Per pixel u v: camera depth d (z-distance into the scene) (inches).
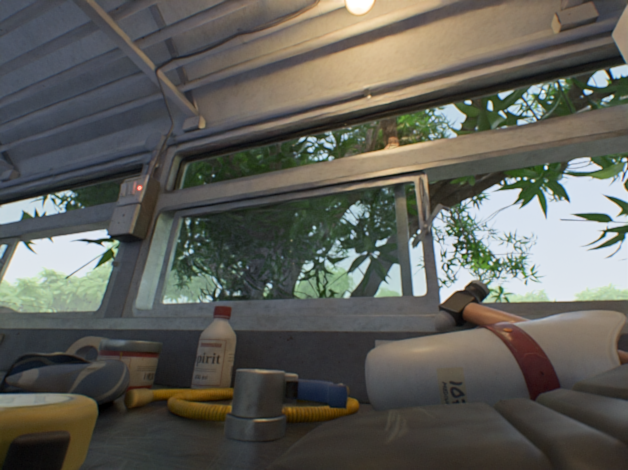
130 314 29.01
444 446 2.15
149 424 10.13
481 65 25.68
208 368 17.56
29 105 42.49
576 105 109.65
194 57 29.55
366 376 13.18
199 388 17.21
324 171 27.30
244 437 8.61
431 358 12.32
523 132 22.20
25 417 4.60
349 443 2.59
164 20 32.29
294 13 25.70
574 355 10.91
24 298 674.53
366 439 2.65
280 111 31.05
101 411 11.97
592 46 22.84
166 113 37.43
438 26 26.74
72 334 28.23
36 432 4.62
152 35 27.83
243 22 30.70
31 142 45.57
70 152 44.11
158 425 10.05
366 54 29.07
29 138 42.11
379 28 28.00
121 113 39.24
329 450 2.44
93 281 829.80
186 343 23.45
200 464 6.61
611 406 2.58
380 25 26.04
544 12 24.47
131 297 29.81
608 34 22.75
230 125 33.16
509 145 22.20
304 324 22.33
